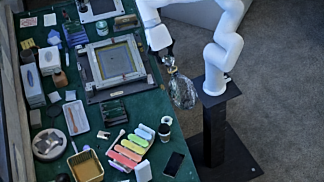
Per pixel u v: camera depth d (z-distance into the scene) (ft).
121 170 8.379
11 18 10.614
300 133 11.734
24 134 8.795
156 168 8.584
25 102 9.645
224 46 8.423
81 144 8.982
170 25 14.153
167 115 9.231
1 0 10.642
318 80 12.627
